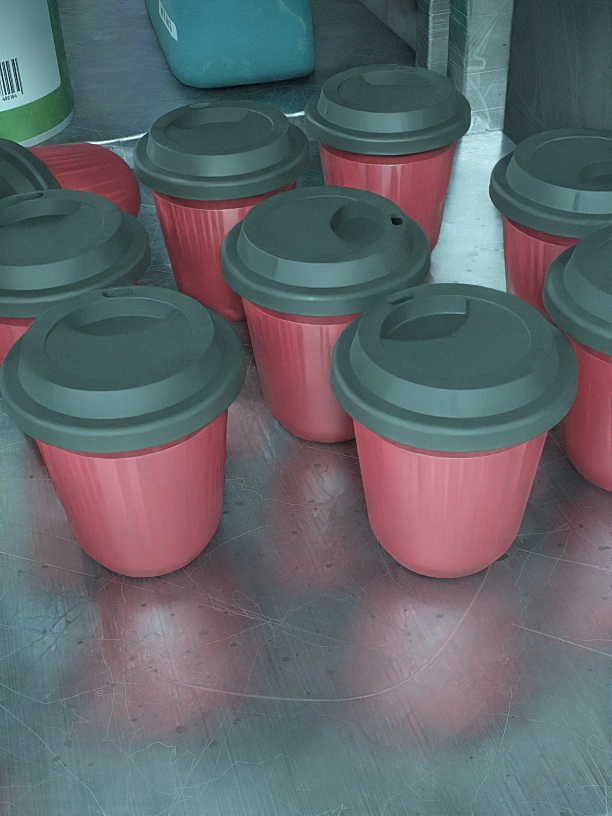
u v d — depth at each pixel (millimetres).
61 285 460
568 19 793
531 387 385
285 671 414
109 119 849
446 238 681
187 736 392
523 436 382
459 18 766
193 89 894
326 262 450
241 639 427
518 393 382
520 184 516
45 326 418
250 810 367
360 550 464
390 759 382
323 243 467
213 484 436
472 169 759
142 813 368
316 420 504
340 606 439
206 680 412
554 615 432
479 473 397
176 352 403
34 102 799
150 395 386
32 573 459
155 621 436
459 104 606
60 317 423
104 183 631
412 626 430
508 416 380
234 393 407
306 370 483
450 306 431
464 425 377
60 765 384
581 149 535
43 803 372
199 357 397
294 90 886
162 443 388
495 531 426
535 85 863
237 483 501
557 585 445
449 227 693
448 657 417
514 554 460
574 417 471
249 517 483
